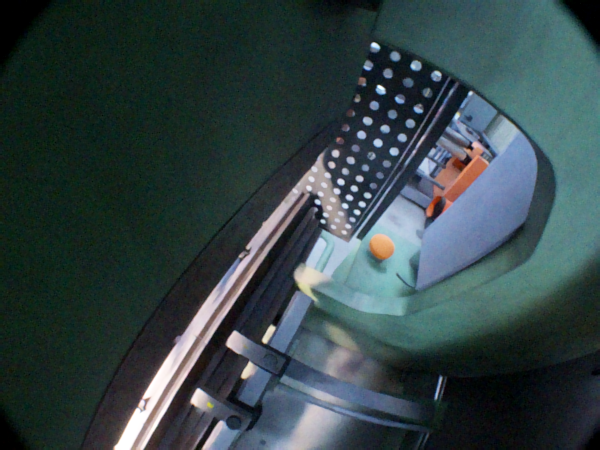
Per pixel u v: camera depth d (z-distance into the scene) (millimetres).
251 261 521
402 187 532
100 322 74
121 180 65
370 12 168
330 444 870
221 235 189
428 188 2167
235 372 484
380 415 1015
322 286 665
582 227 102
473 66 99
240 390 378
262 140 167
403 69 307
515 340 349
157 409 274
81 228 52
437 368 854
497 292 281
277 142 196
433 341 581
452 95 289
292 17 87
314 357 1200
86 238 56
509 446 230
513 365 465
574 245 124
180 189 107
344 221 775
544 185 143
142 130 62
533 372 391
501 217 290
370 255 791
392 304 582
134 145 63
